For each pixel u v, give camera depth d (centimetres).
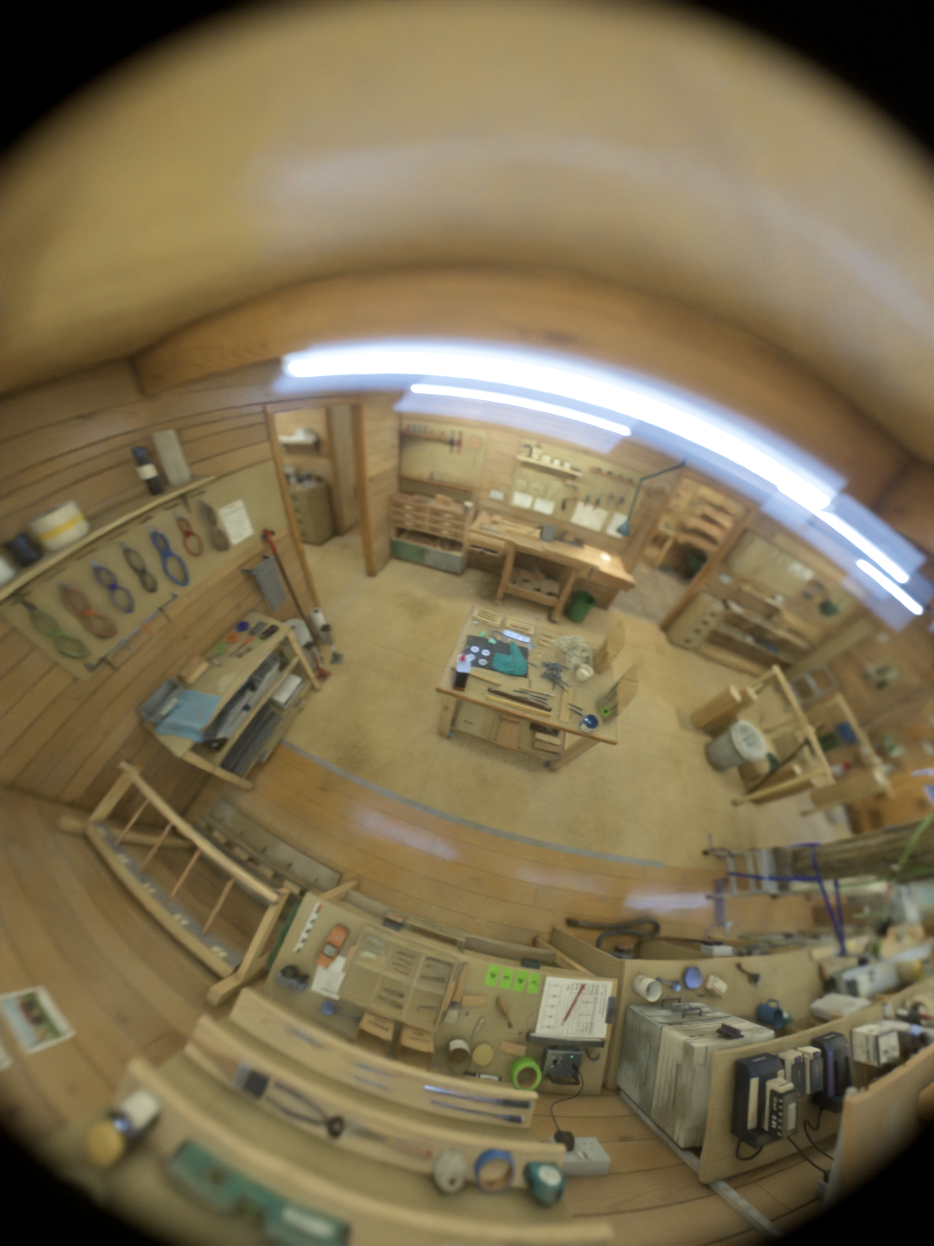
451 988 55.3
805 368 21.1
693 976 56.0
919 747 99.2
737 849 147.8
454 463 275.7
